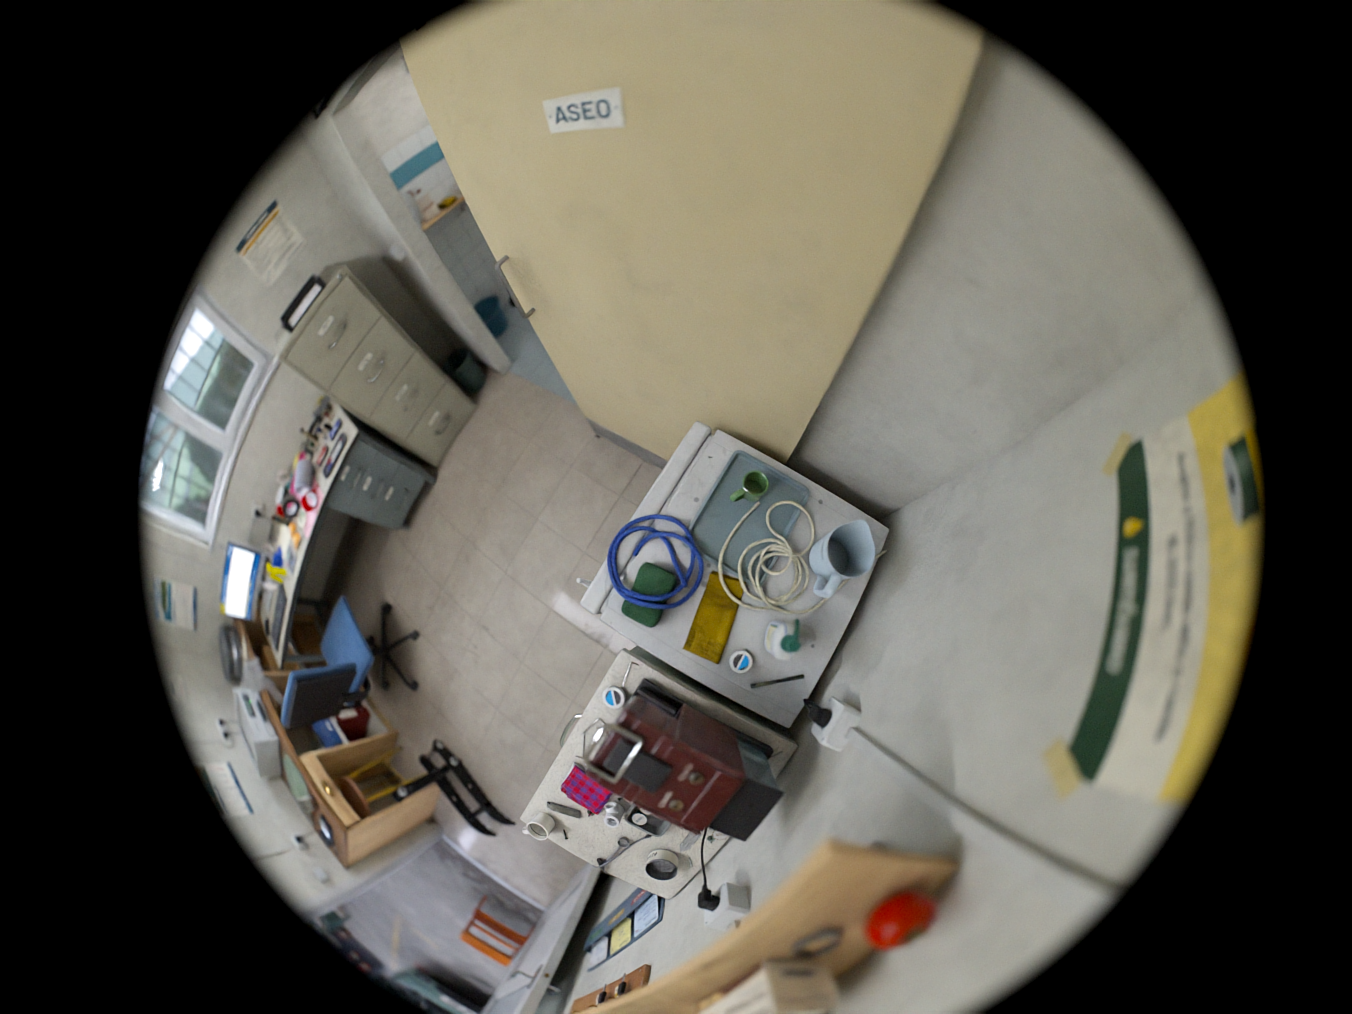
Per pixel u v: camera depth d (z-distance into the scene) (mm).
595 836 599
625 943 459
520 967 440
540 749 1413
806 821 444
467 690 1474
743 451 840
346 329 780
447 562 1641
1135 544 145
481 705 1458
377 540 1670
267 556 891
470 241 1456
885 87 104
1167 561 95
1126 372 172
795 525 812
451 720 1424
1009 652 290
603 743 464
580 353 1015
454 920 897
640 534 814
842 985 94
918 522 745
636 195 385
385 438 1507
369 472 1217
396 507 1485
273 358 640
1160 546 108
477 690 1477
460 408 1723
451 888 1037
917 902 121
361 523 1699
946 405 505
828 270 379
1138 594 126
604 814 618
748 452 856
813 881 162
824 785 484
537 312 883
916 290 360
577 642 1553
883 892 151
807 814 458
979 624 375
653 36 102
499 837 1241
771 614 764
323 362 745
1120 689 109
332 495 1024
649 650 747
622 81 179
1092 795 75
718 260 459
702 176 318
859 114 152
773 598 767
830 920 146
